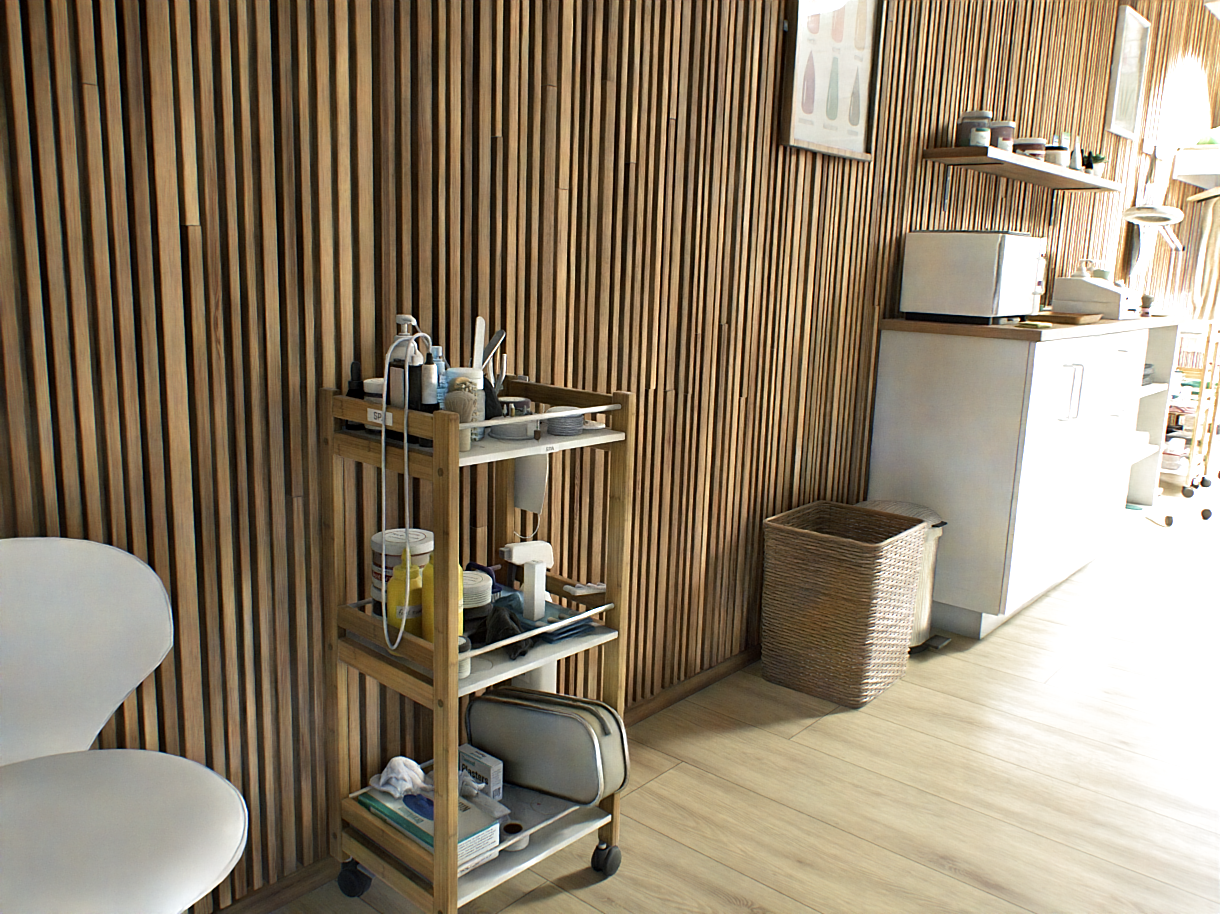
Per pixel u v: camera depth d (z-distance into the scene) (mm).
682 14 2060
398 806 1585
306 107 1450
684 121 2116
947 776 2106
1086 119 4109
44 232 1215
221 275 1409
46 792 1087
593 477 2075
